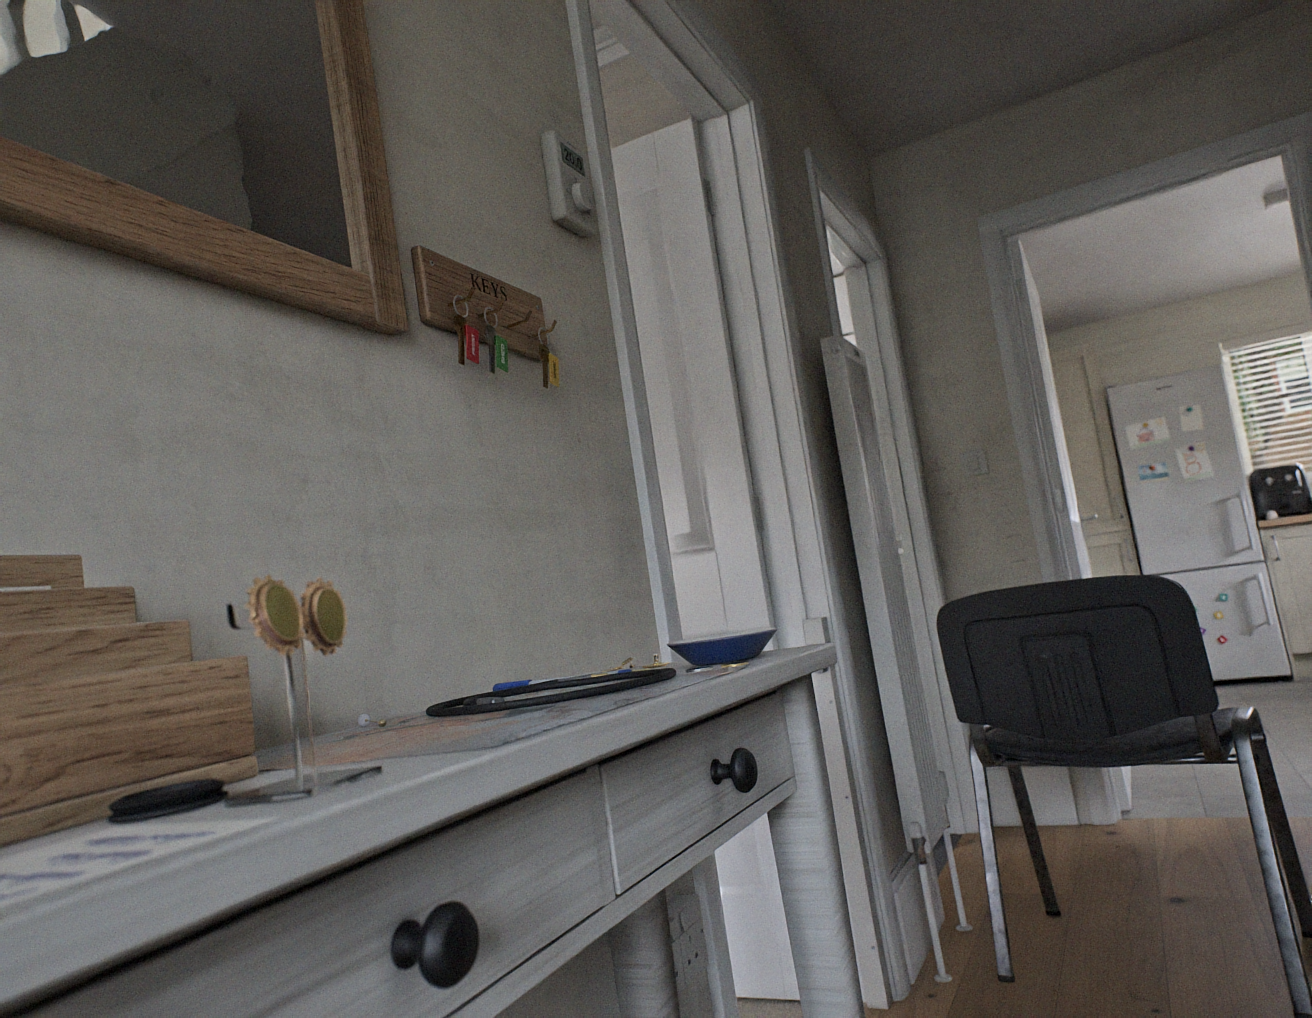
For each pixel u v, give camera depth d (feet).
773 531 7.184
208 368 2.467
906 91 10.284
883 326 11.230
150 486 2.264
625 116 8.554
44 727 1.418
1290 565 18.507
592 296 4.463
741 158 7.382
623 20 6.169
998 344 10.979
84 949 0.930
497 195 3.867
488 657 3.279
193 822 1.264
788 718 3.106
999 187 11.034
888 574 7.619
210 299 2.513
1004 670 6.613
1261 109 10.018
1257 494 19.376
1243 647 18.664
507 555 3.484
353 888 1.383
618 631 4.124
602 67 8.644
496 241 3.798
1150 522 19.359
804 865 3.075
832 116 10.161
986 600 6.581
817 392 7.770
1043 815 10.597
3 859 1.229
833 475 7.767
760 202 7.305
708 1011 4.256
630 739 1.908
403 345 3.169
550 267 4.152
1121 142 10.529
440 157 3.558
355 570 2.793
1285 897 6.044
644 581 4.427
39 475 2.049
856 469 7.457
